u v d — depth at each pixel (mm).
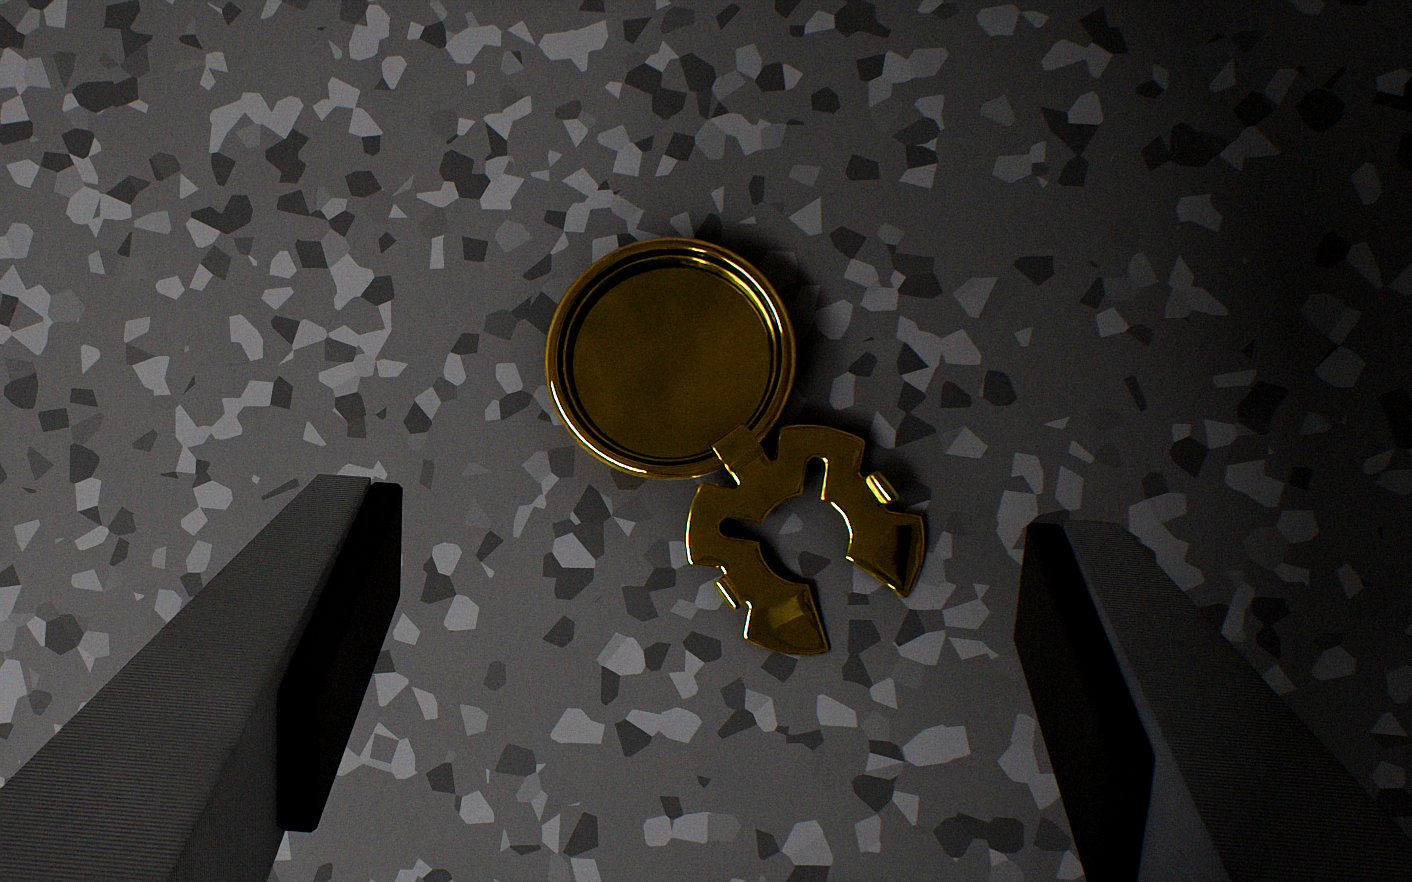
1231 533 162
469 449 174
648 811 168
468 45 177
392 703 173
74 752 101
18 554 180
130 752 101
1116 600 122
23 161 184
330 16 180
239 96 181
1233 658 114
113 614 178
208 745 102
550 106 175
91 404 180
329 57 179
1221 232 164
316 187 178
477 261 175
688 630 169
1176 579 163
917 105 170
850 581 167
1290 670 160
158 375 179
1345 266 163
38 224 183
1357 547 160
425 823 172
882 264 169
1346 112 164
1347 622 160
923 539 166
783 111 172
